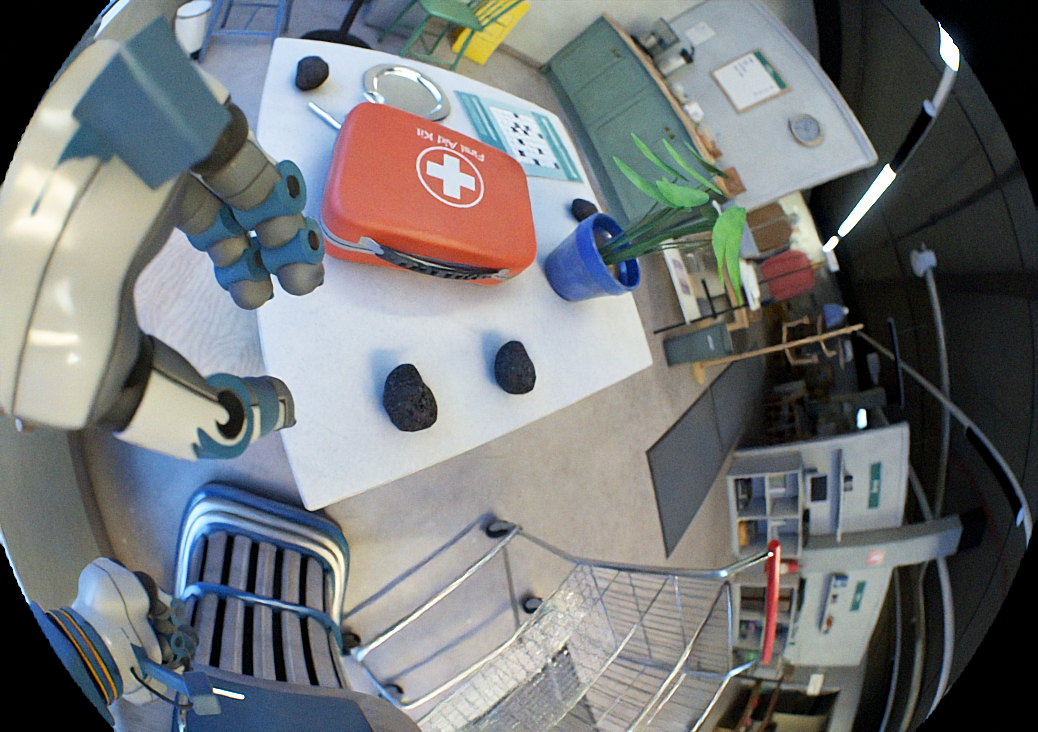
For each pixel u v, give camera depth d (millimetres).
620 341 618
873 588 1838
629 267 511
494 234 346
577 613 1348
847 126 1171
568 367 502
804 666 2928
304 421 258
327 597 494
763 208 3010
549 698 1102
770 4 1250
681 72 1956
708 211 416
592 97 2122
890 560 1609
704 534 2482
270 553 500
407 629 861
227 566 396
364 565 849
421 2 926
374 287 329
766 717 1192
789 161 1631
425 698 687
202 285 400
